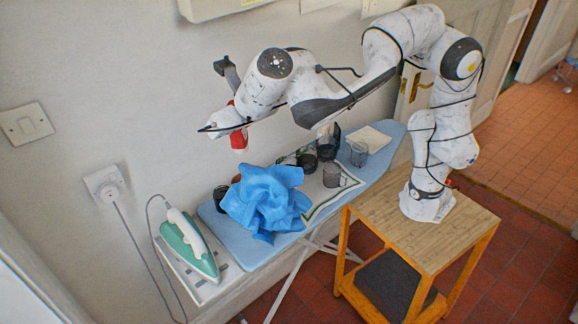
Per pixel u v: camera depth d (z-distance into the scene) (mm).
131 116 946
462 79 838
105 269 1142
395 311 1560
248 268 1031
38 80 767
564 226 2195
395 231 1251
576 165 2624
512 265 2000
